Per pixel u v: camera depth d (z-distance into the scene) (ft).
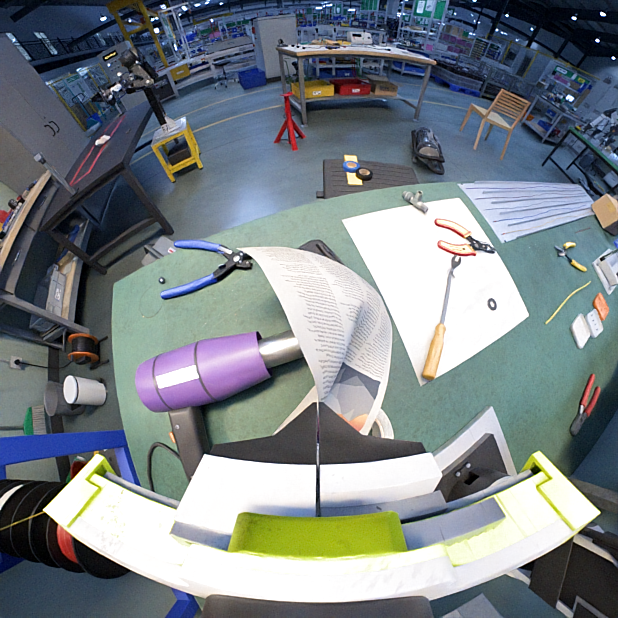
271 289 1.153
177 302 1.155
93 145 3.337
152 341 1.086
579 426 0.697
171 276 1.214
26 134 1.834
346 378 0.840
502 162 5.687
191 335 1.090
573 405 0.789
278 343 0.871
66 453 0.548
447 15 9.337
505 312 1.050
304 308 0.513
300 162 5.261
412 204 1.323
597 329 0.919
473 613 0.276
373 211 1.302
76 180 2.618
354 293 0.703
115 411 3.333
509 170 5.519
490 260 1.168
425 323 1.058
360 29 5.655
